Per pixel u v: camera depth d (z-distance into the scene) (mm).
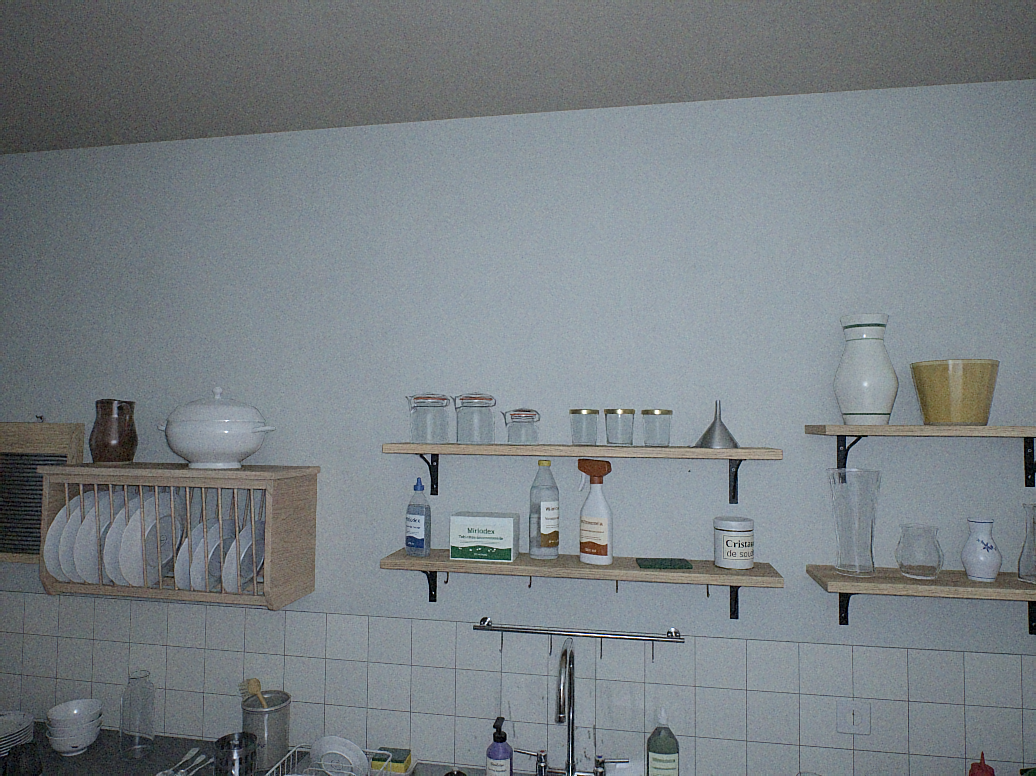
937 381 1552
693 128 1843
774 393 1767
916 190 1732
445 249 1949
